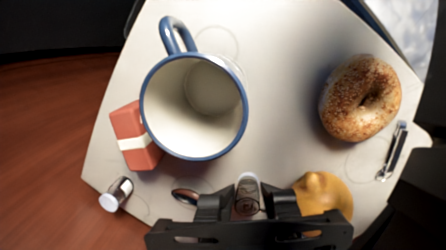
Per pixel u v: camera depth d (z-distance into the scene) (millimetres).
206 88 218
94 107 504
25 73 411
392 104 170
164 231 125
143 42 216
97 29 672
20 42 380
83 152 367
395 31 294
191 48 184
